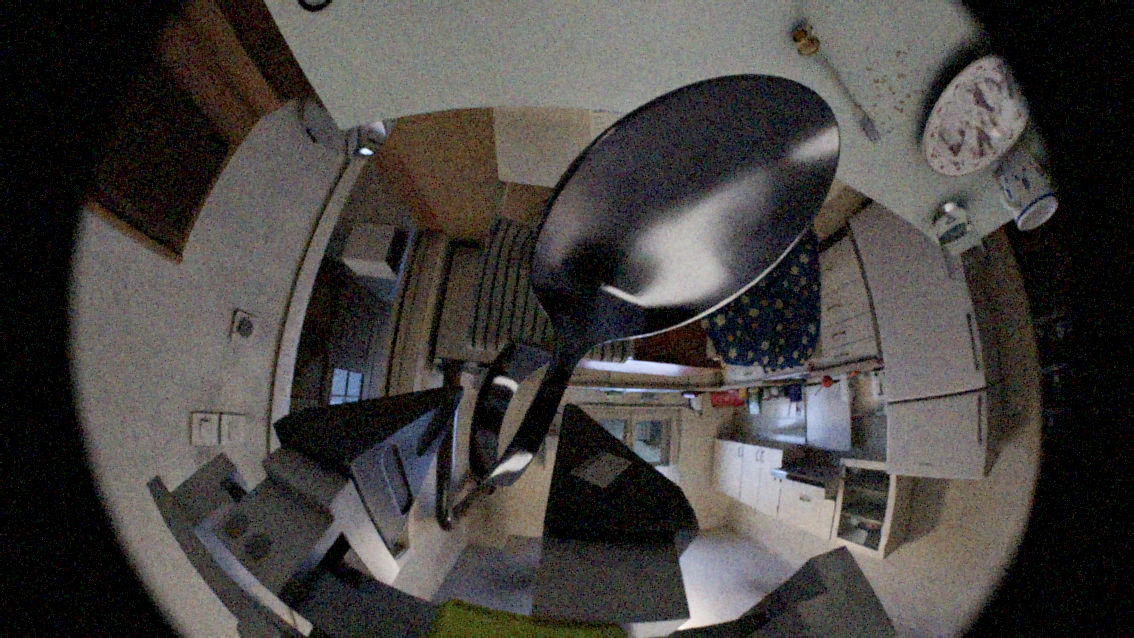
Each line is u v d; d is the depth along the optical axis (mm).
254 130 333
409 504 60
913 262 694
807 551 1407
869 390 1299
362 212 1462
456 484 2106
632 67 172
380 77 164
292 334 604
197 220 249
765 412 2510
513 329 636
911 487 730
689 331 1745
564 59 170
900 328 779
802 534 1544
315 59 121
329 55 124
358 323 2727
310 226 645
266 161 410
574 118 499
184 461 192
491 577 1727
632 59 165
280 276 552
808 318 628
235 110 243
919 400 627
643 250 53
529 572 1883
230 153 280
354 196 1302
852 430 1385
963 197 132
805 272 631
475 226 1681
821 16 79
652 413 3140
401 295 1590
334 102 174
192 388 257
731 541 2256
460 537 2068
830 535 1081
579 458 58
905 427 671
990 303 411
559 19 136
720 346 638
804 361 623
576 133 538
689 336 1734
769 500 1814
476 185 1313
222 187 297
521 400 3057
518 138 554
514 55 166
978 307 384
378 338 3228
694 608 1301
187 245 234
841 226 1224
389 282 2632
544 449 2699
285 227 542
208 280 308
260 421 463
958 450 359
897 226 764
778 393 2254
